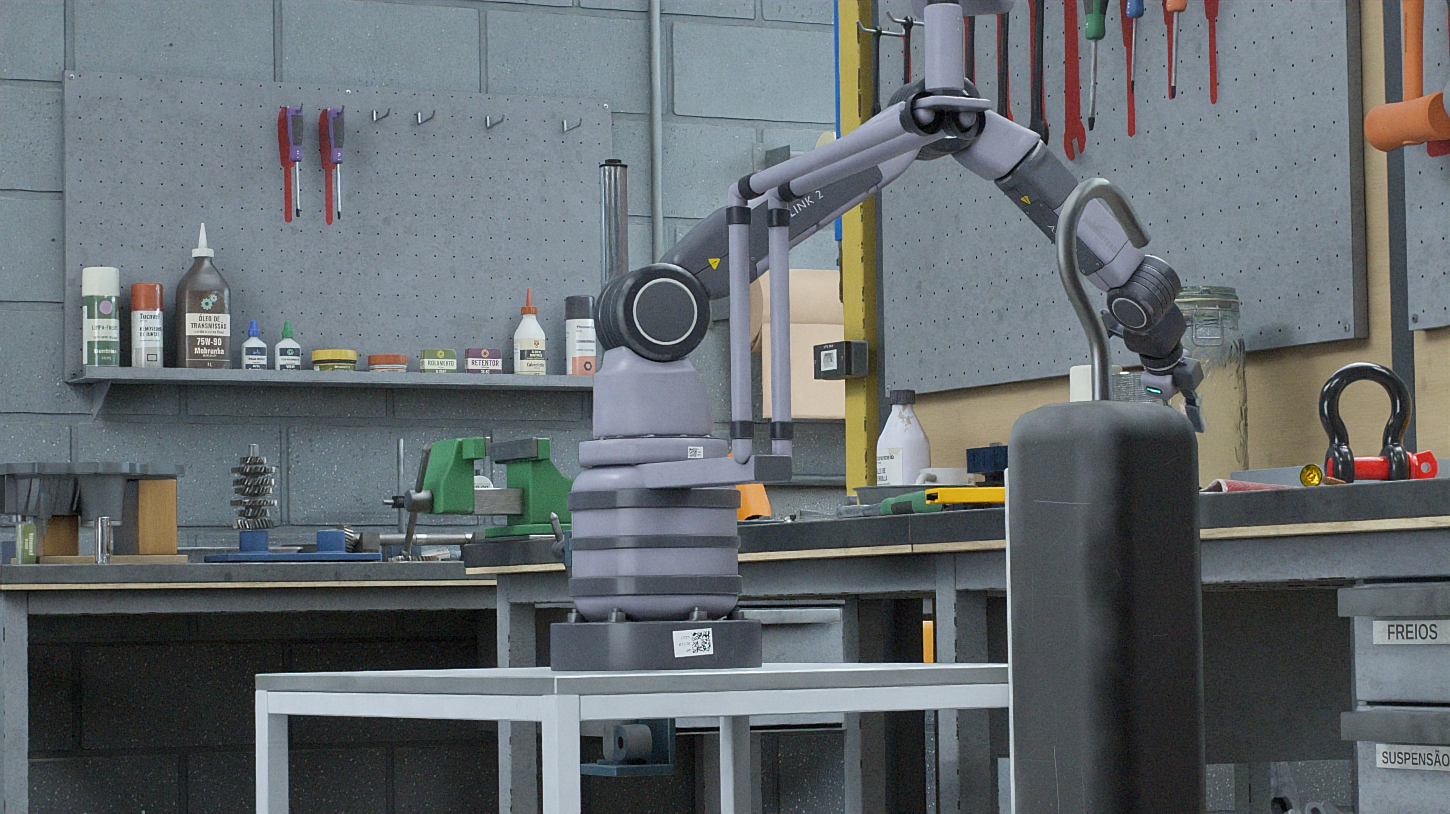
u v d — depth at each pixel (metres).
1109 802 0.672
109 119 6.513
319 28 6.726
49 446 6.450
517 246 6.858
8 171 6.445
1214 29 4.304
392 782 6.708
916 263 4.945
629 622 3.384
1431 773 3.015
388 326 6.731
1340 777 7.664
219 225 6.595
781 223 3.296
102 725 6.464
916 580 3.785
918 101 3.059
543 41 6.930
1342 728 3.070
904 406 4.776
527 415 6.871
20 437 6.427
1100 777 0.672
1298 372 4.185
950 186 4.865
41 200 6.469
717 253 3.485
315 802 6.636
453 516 6.790
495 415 6.841
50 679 6.426
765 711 3.202
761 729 6.355
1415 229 3.957
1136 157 4.457
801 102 7.175
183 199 6.567
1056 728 0.678
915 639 5.042
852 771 4.995
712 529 3.430
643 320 3.444
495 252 6.837
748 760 3.848
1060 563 0.679
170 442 6.551
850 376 5.088
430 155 6.789
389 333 6.731
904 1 4.984
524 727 4.753
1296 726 4.735
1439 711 3.007
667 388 3.439
